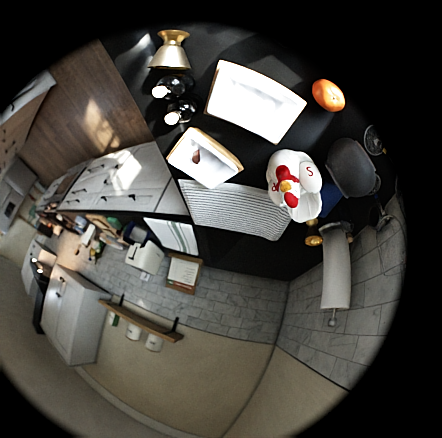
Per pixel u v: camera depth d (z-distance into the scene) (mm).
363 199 143
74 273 1355
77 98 646
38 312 1129
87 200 995
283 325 732
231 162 236
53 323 908
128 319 917
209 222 525
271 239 462
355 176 82
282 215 337
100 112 868
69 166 1786
